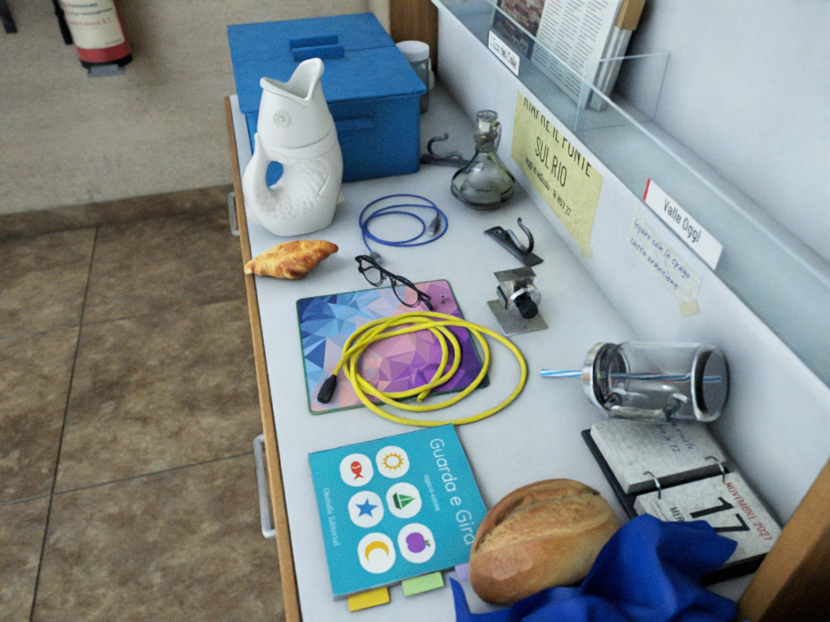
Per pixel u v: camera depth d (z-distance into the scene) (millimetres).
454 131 1309
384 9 2016
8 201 2350
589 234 933
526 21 884
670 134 715
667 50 695
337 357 826
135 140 2331
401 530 638
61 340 2011
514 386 791
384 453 707
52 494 1601
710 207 603
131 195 2452
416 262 981
